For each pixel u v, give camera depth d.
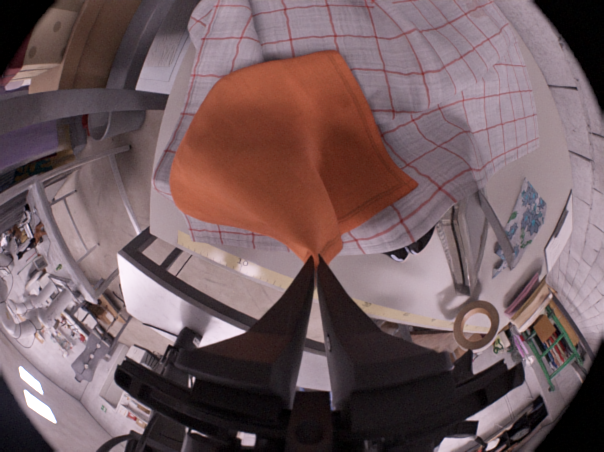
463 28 0.071
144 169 1.062
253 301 1.584
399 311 0.282
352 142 0.153
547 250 0.199
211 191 0.133
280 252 0.232
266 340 0.051
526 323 0.227
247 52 0.119
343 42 0.118
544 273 0.249
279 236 0.193
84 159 0.589
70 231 1.467
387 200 0.133
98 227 1.357
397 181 0.141
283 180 0.102
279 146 0.113
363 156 0.153
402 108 0.136
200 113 0.123
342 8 0.096
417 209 0.124
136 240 0.342
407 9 0.077
